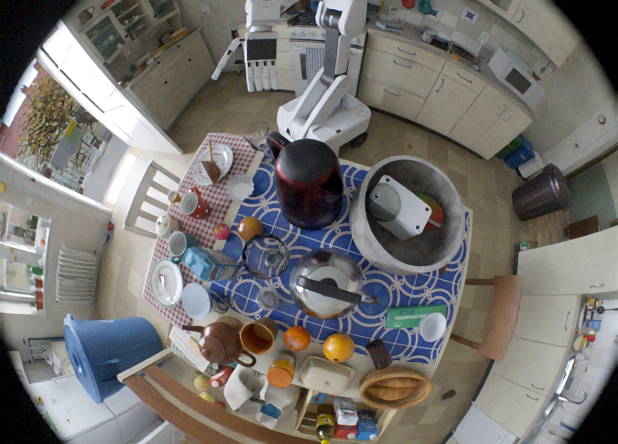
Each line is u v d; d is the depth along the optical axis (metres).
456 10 0.459
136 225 1.428
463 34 0.649
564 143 0.649
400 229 0.460
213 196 0.624
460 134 1.319
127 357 0.705
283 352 0.487
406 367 0.472
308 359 0.488
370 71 1.140
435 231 0.525
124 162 1.654
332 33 0.608
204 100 1.785
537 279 0.817
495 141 1.122
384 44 0.852
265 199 0.613
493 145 1.177
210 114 1.703
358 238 0.449
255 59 0.310
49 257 0.546
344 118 1.147
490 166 1.478
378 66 1.065
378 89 1.293
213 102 1.756
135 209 0.584
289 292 0.544
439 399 0.979
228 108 1.705
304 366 0.483
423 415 0.946
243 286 0.551
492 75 0.690
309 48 0.972
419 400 0.384
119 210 1.485
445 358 1.086
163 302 0.521
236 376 0.585
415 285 0.535
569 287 0.430
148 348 0.966
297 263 0.517
